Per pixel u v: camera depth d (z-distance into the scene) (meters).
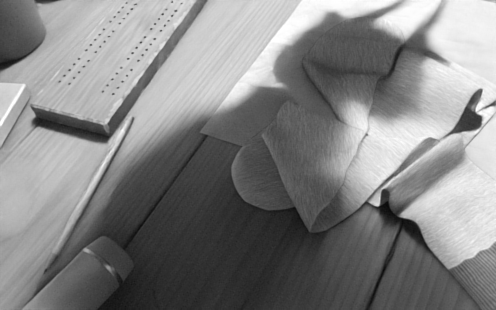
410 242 0.395
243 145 0.467
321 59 0.523
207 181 0.453
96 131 0.499
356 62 0.512
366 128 0.448
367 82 0.476
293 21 0.572
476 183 0.414
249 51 0.553
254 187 0.435
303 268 0.392
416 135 0.446
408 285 0.375
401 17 0.553
